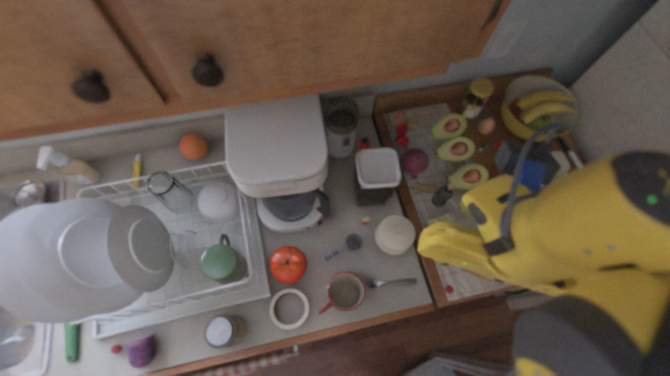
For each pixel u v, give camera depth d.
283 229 0.823
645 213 0.206
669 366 0.193
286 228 0.823
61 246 0.605
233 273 0.707
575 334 0.212
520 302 1.473
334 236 0.857
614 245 0.230
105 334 0.730
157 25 0.282
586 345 0.206
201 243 0.832
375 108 0.993
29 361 0.716
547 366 0.218
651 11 0.761
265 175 0.552
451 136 0.962
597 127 0.948
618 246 0.229
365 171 0.765
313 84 0.410
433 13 0.337
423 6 0.326
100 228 0.679
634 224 0.212
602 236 0.233
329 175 0.926
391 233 0.782
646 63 0.792
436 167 0.949
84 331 0.745
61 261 0.598
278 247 0.839
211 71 0.310
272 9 0.292
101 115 0.363
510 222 0.323
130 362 0.690
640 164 0.223
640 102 0.823
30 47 0.275
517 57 0.952
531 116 0.897
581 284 0.262
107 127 0.837
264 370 1.528
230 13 0.287
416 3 0.321
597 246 0.240
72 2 0.250
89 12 0.260
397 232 0.779
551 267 0.301
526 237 0.308
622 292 0.231
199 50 0.314
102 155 0.905
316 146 0.579
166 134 0.885
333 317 0.778
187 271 0.801
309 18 0.309
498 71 0.993
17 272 0.583
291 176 0.554
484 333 1.630
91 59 0.297
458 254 0.413
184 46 0.307
